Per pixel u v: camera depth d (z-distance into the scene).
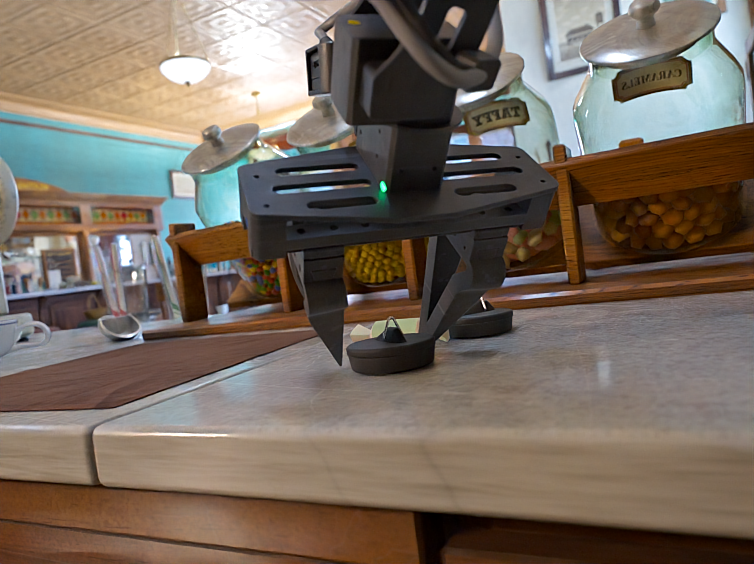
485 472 0.190
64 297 5.448
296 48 7.587
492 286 0.301
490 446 0.189
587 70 4.951
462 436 0.194
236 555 0.266
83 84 7.841
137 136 9.955
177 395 0.332
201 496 0.267
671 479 0.166
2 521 0.346
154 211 9.844
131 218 9.619
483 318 0.381
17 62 6.883
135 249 9.612
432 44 0.182
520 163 0.298
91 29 6.282
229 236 0.734
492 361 0.301
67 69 7.267
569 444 0.178
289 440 0.225
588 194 0.557
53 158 8.531
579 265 0.549
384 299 0.700
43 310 5.241
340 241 0.263
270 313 0.727
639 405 0.195
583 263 0.573
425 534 0.223
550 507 0.182
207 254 0.770
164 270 0.964
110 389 0.373
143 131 10.035
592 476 0.175
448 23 0.236
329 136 0.631
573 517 0.179
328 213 0.245
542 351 0.310
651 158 0.516
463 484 0.194
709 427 0.167
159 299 3.143
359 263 0.735
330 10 6.597
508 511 0.188
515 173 0.295
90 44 6.654
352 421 0.223
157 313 5.659
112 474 0.271
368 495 0.211
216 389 0.328
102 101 8.638
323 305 0.271
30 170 8.201
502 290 0.597
